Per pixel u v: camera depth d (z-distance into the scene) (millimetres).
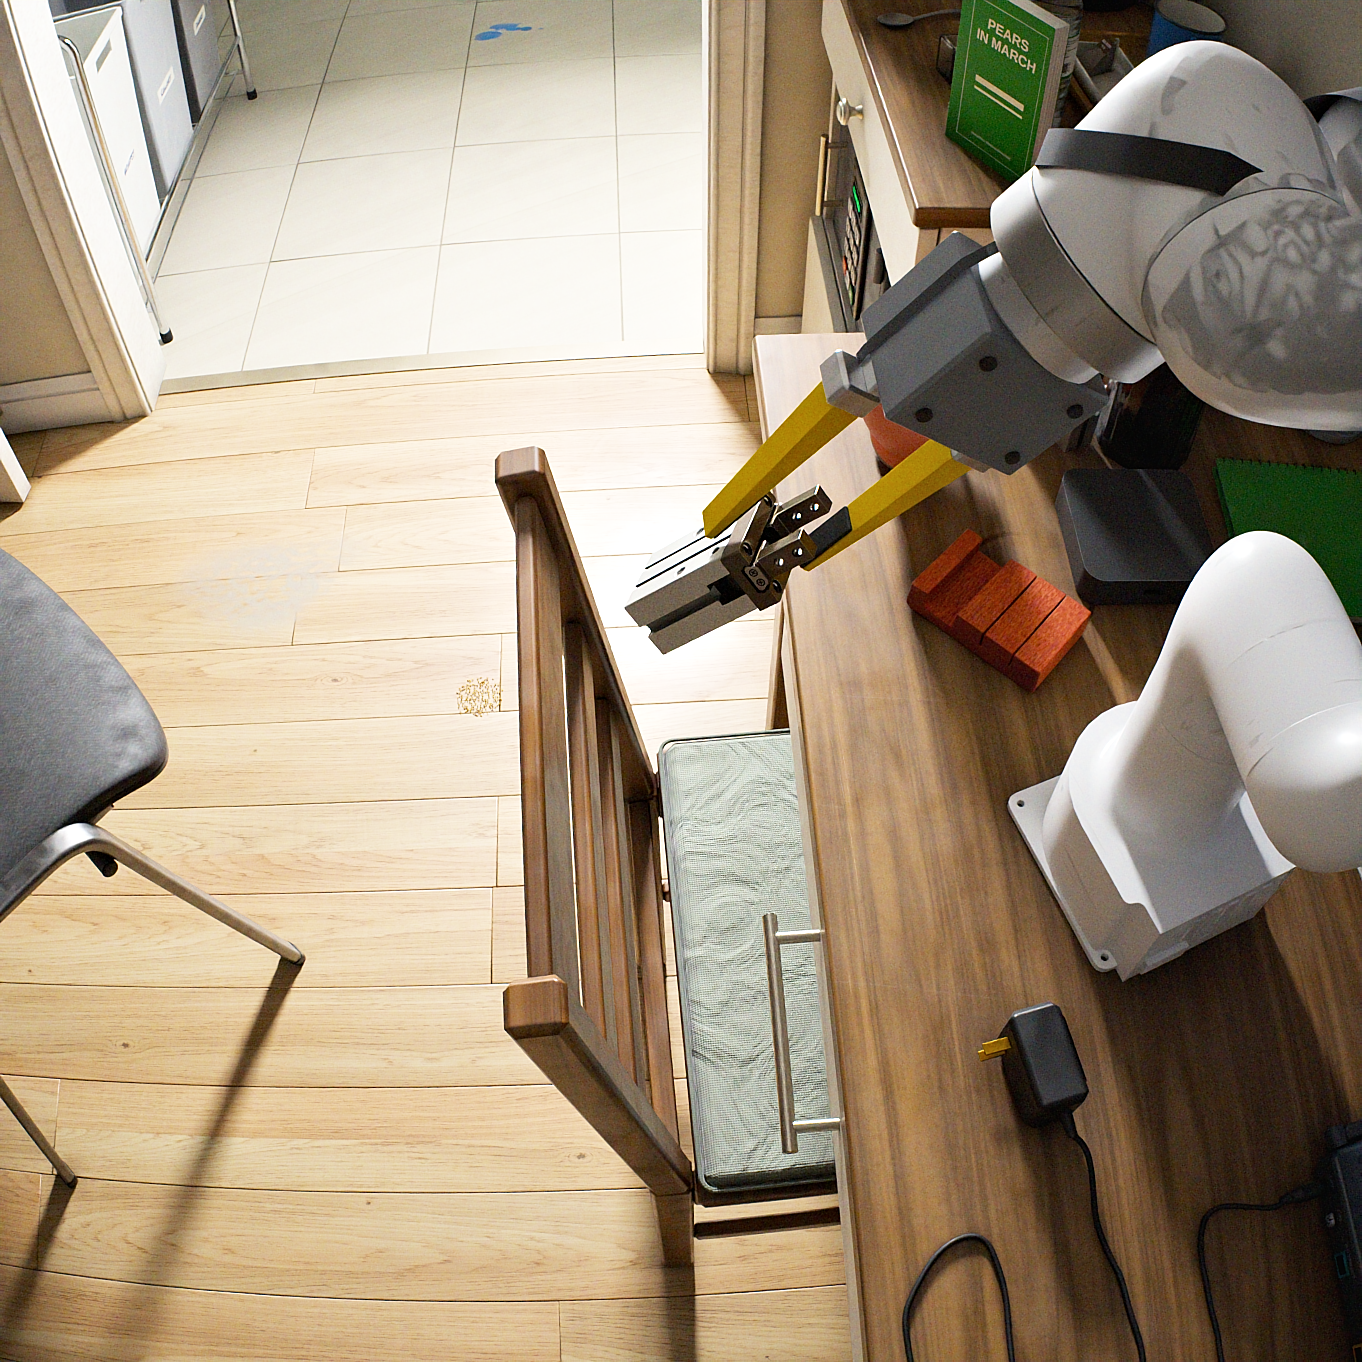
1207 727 625
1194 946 763
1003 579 886
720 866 1104
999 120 1074
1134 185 352
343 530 1927
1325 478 962
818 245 1765
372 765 1703
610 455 2001
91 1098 1441
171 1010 1510
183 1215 1366
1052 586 883
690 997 1048
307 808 1668
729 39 1587
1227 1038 728
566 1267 1348
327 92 2638
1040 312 388
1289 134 328
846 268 1632
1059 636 860
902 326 434
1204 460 986
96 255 1806
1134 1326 632
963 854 801
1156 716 655
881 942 770
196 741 1724
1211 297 328
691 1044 1028
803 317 1954
